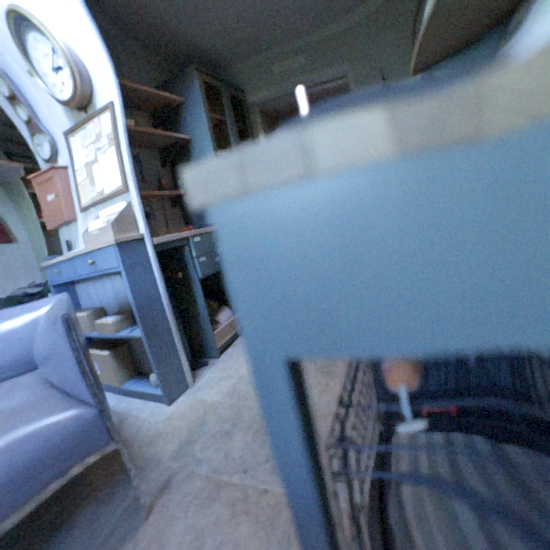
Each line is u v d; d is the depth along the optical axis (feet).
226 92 7.917
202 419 4.366
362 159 0.704
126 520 2.850
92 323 5.387
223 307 7.097
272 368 0.964
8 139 9.672
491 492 2.379
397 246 0.724
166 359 4.965
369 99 0.814
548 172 0.567
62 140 5.154
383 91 0.795
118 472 3.408
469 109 0.583
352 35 7.428
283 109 14.552
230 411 4.438
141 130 5.560
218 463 3.372
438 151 0.633
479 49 3.030
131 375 5.630
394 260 0.735
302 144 0.748
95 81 4.485
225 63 8.602
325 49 7.799
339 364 5.087
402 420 3.372
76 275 4.956
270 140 0.776
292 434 1.006
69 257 4.873
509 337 0.665
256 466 3.231
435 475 2.471
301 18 6.975
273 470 3.120
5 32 4.841
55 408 2.433
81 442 2.390
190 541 2.495
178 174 7.532
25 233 9.651
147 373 5.757
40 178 5.237
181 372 5.246
